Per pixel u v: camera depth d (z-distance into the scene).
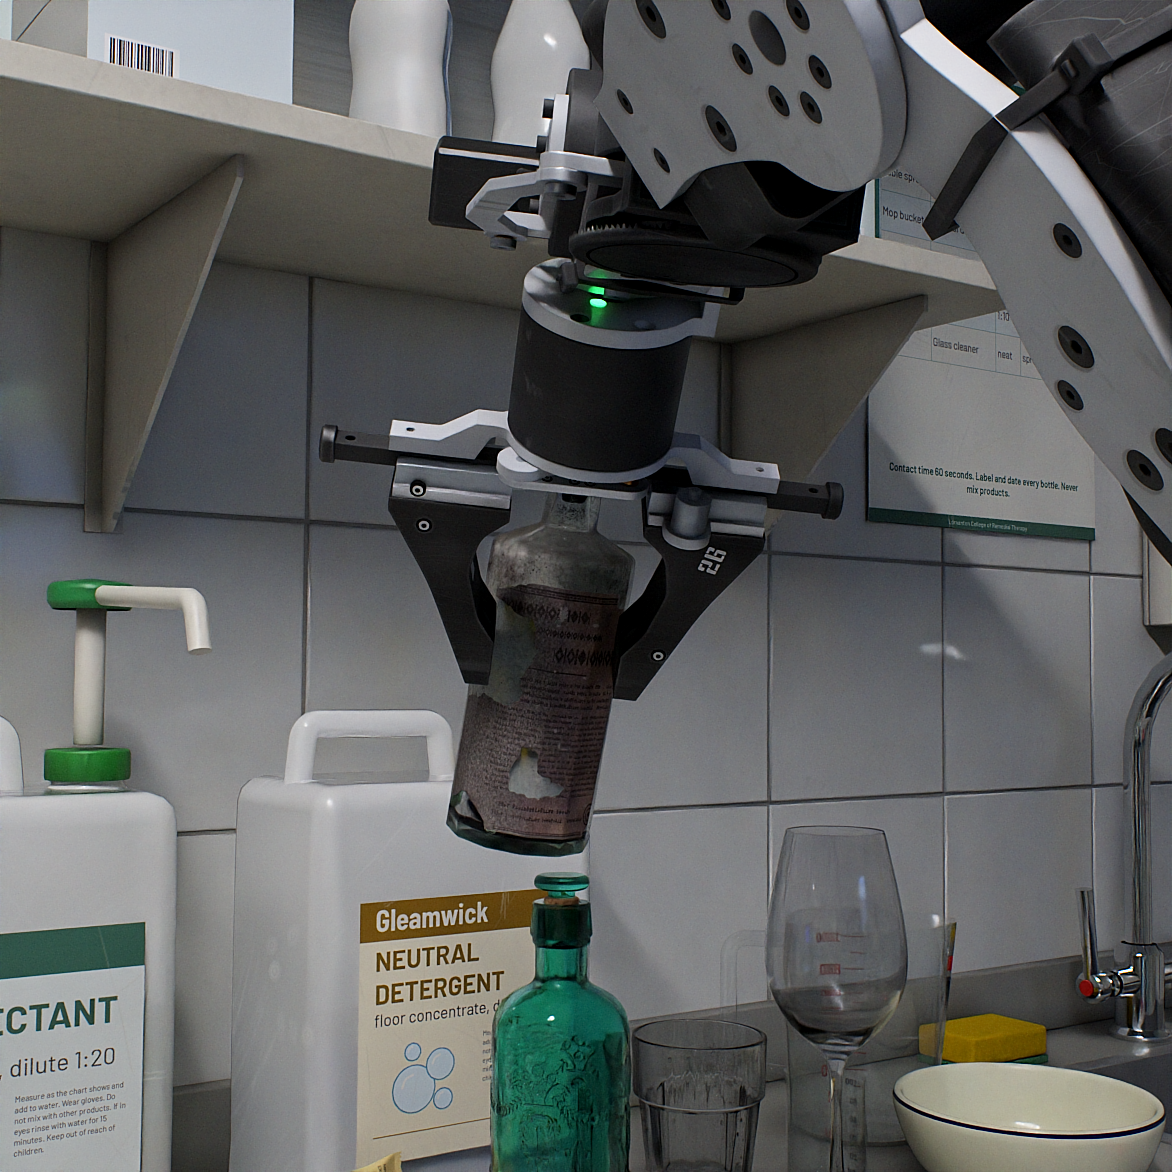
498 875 0.900
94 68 0.714
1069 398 0.257
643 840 1.173
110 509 0.934
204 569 0.988
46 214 0.898
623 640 0.573
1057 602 1.453
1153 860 1.518
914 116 0.244
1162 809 1.529
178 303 0.851
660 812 1.183
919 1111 0.926
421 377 1.082
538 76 0.955
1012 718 1.411
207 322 0.996
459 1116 0.874
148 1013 0.782
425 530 0.536
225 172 0.802
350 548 1.046
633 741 1.171
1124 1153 0.887
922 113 0.242
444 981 0.872
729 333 1.195
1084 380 0.249
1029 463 1.432
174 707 0.973
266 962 0.885
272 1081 0.873
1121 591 1.507
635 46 0.307
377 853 0.858
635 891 1.167
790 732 1.260
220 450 0.997
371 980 0.847
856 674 1.304
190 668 0.980
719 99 0.289
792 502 0.537
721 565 0.543
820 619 1.284
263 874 0.895
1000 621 1.407
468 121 1.112
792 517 1.271
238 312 1.008
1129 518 1.518
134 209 0.887
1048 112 0.224
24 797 0.767
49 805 0.766
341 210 0.885
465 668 0.572
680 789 1.194
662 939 1.179
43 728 0.928
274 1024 0.873
